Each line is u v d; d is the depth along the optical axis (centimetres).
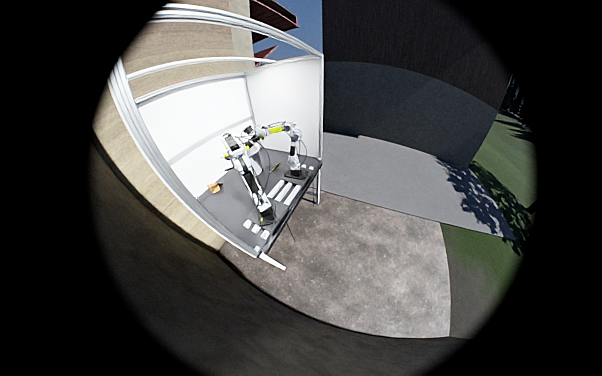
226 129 103.7
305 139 123.2
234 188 99.5
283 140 135.9
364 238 139.2
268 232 67.5
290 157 90.5
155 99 34.9
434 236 122.2
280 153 143.0
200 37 39.3
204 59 33.2
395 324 58.0
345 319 72.4
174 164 63.6
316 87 84.3
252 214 75.6
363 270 109.5
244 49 81.2
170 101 45.7
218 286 49.9
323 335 46.6
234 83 90.2
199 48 44.8
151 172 47.3
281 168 119.8
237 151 48.0
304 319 68.1
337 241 139.3
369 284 96.7
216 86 75.3
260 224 69.6
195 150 79.2
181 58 37.8
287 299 89.7
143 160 39.9
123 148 24.1
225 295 45.4
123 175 26.4
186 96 55.6
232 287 62.8
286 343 28.1
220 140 101.2
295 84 88.2
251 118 128.5
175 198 69.7
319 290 97.3
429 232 128.8
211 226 30.3
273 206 79.7
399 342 37.3
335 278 106.1
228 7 36.5
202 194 93.3
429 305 60.3
